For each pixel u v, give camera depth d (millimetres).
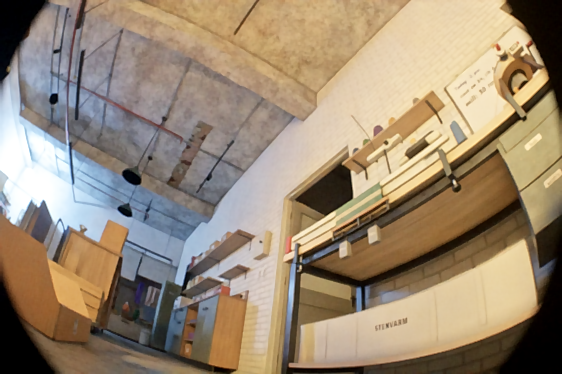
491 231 935
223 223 4815
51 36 2682
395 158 1791
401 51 2179
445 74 1570
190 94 3766
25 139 4404
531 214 397
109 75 3440
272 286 2474
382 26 2679
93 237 5919
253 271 2959
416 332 644
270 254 2798
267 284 2572
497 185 758
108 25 2772
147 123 4217
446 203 872
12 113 3559
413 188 828
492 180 743
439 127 1499
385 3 2428
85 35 2832
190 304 3324
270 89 3244
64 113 4084
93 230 6010
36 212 4148
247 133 4280
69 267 1822
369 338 792
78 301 976
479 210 885
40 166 5568
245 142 4433
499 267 494
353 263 1304
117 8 2311
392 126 1707
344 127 2597
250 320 2518
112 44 3036
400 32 2302
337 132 2674
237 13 2773
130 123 4267
